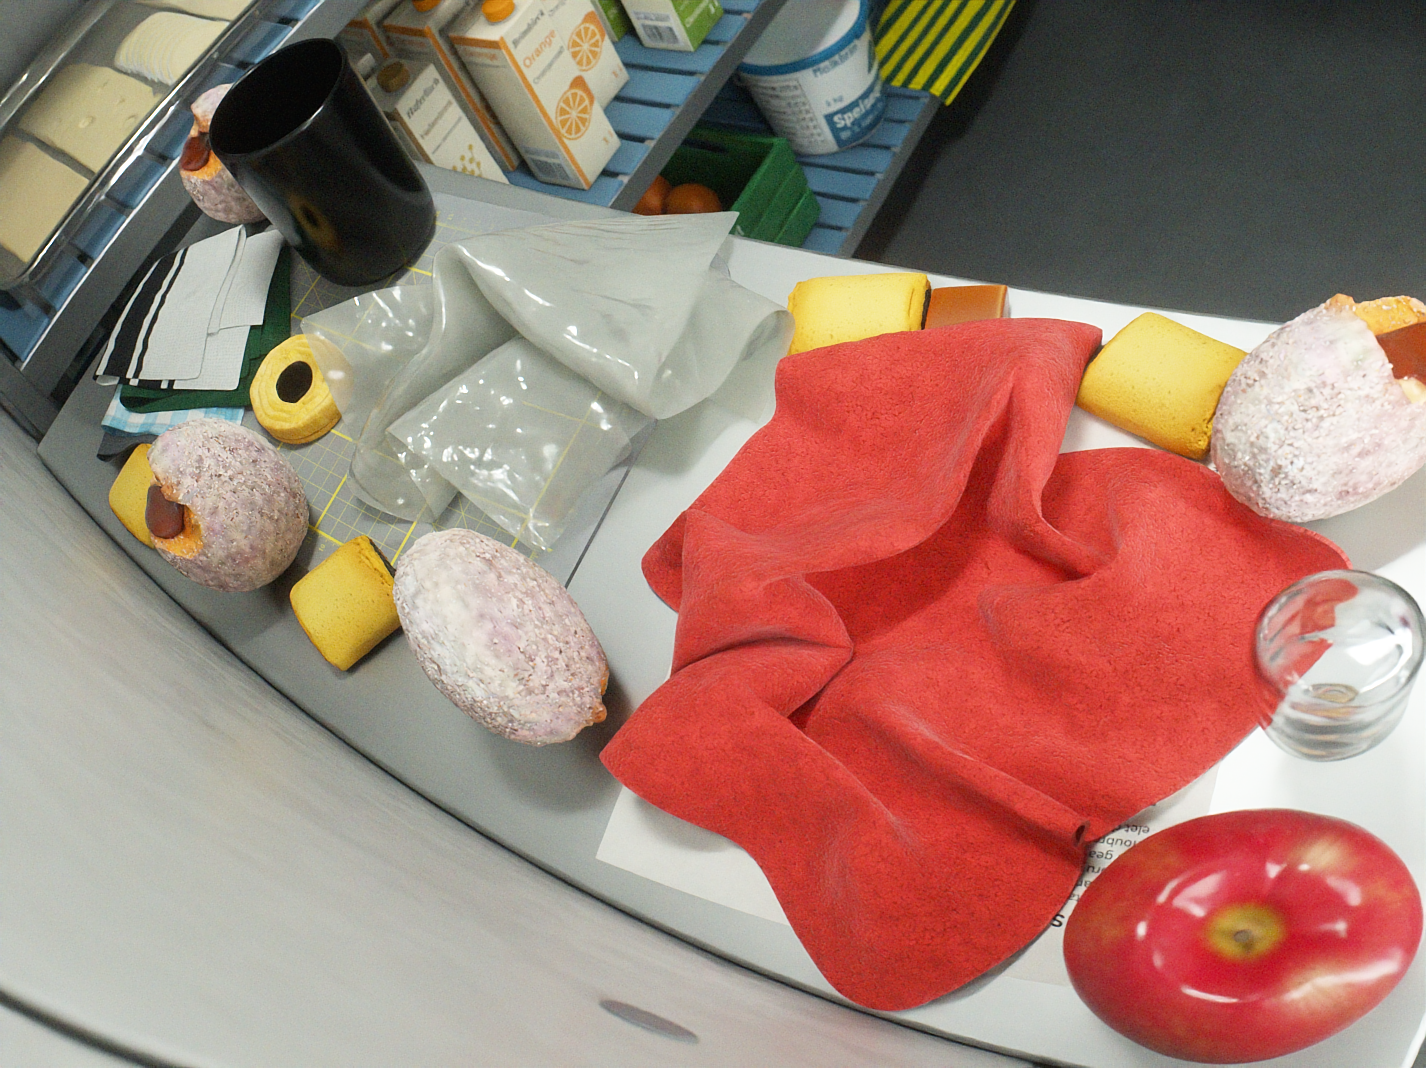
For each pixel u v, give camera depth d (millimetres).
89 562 253
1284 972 176
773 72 1539
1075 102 1917
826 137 1642
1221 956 186
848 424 398
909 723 290
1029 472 347
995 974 232
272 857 100
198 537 318
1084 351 400
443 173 561
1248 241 1630
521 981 112
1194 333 402
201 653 266
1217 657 312
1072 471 378
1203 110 1853
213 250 512
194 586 354
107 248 582
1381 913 190
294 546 361
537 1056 75
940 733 297
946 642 330
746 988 202
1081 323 412
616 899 255
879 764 292
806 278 471
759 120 1749
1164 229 1675
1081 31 2055
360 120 470
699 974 197
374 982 71
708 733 277
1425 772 268
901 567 357
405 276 500
